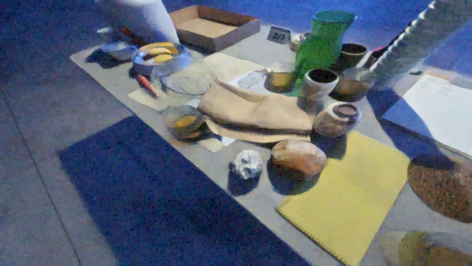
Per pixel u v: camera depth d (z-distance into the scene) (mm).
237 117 378
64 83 1729
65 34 2558
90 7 3377
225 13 728
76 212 929
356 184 290
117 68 580
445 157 307
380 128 364
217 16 771
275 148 309
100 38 2391
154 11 513
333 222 257
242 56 584
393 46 355
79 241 841
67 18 3027
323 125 326
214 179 313
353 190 285
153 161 1102
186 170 1049
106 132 1282
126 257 790
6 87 1743
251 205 282
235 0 3137
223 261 761
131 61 605
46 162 1143
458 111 376
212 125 378
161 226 863
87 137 1261
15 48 2339
